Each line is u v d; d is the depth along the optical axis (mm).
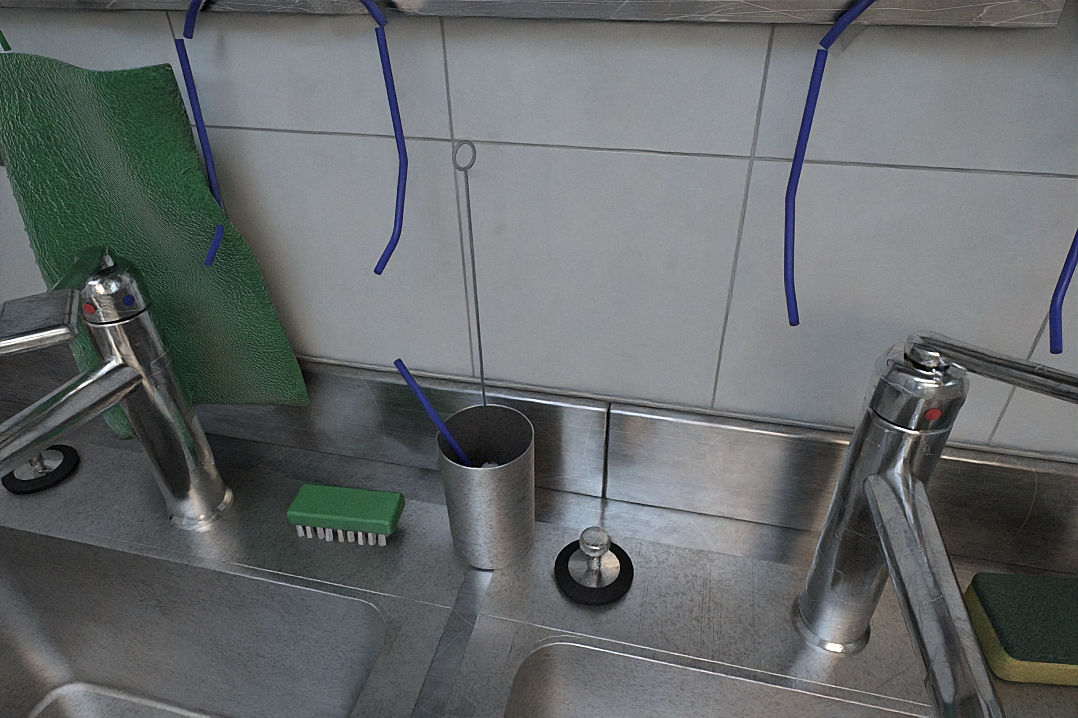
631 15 390
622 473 578
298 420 637
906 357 362
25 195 498
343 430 630
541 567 539
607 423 554
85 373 467
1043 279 431
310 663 587
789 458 528
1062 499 491
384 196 509
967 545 534
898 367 358
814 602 466
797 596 506
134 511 595
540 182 474
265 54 469
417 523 578
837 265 457
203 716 686
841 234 445
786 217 397
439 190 496
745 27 392
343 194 516
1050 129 385
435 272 536
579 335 538
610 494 595
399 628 497
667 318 511
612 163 455
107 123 447
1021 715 437
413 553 552
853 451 399
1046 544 516
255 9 440
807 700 457
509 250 510
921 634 295
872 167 418
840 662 469
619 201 468
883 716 448
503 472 480
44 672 696
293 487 615
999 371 321
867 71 390
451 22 428
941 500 516
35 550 595
